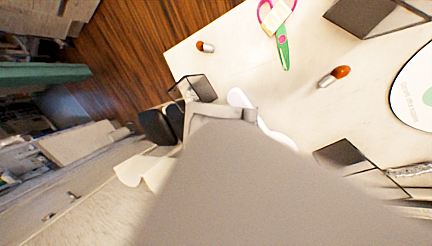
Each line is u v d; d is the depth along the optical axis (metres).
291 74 0.204
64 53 1.835
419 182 0.206
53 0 0.976
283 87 0.219
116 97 1.848
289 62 0.189
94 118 2.667
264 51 0.204
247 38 0.205
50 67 1.127
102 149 1.912
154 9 0.955
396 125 0.182
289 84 0.213
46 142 1.512
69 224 0.605
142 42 1.156
